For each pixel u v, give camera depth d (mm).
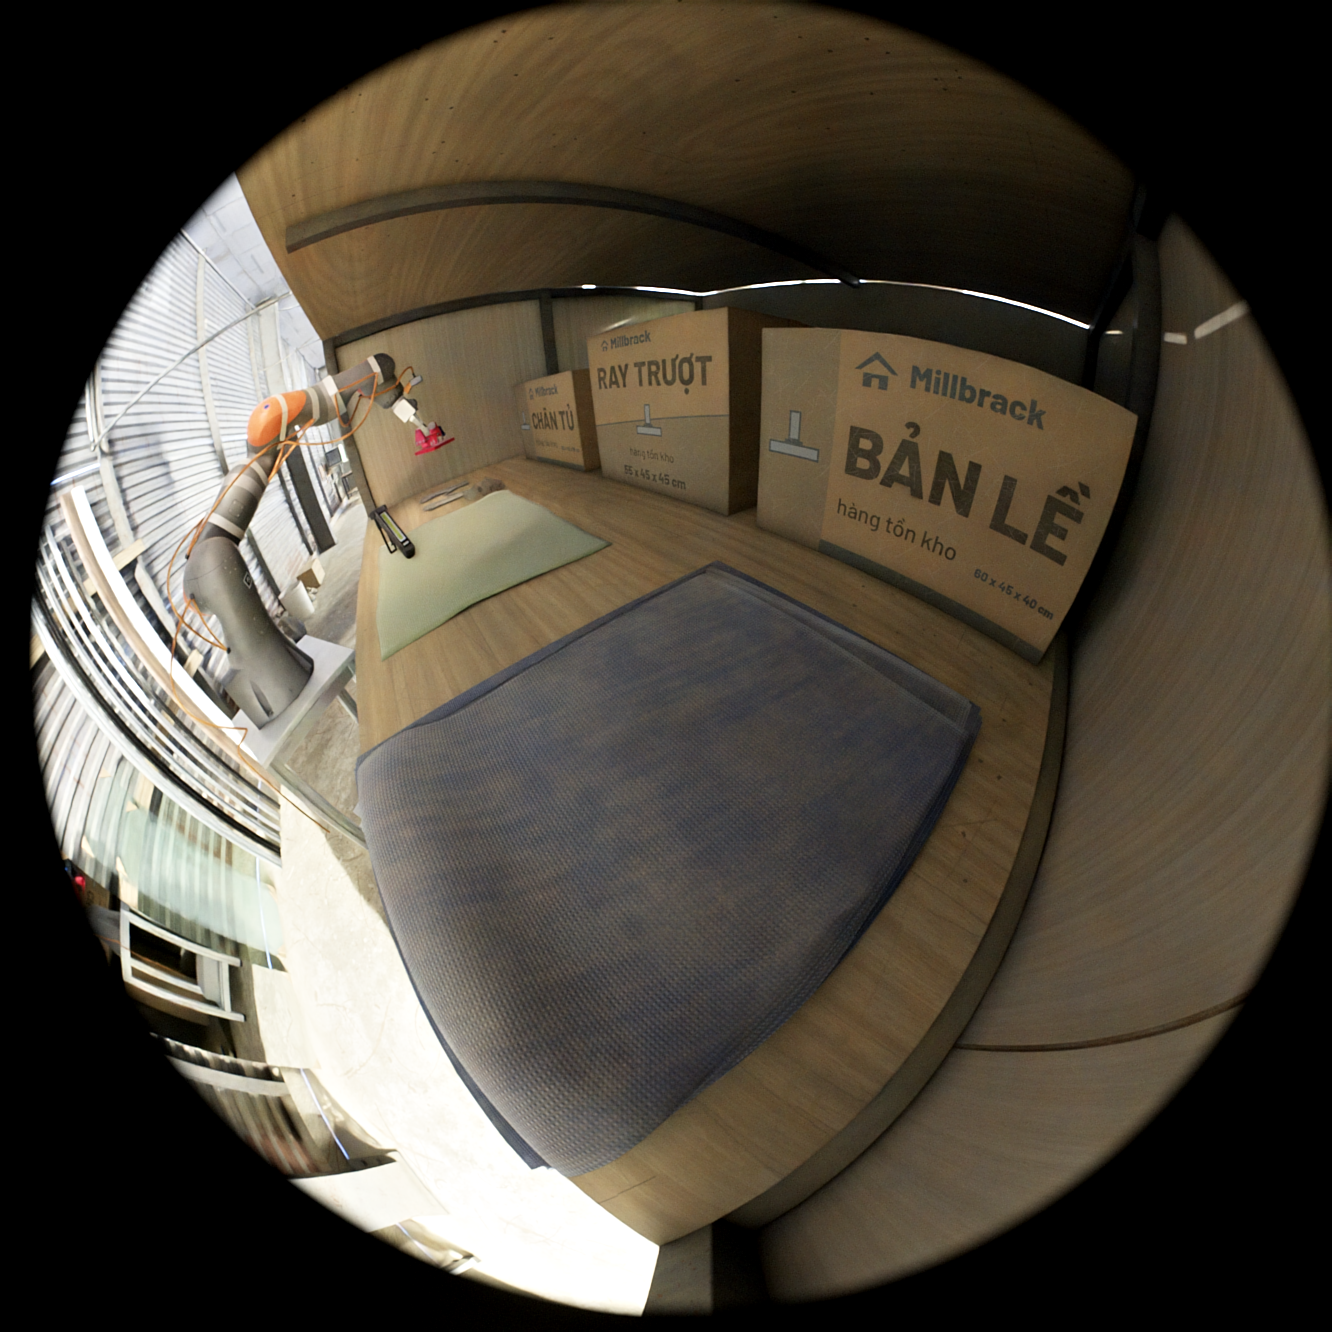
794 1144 95
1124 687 228
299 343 2990
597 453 1166
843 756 319
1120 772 178
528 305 1198
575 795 302
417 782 277
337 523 5118
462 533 847
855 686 382
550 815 287
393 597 630
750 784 307
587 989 178
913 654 452
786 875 243
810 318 1368
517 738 347
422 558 759
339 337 696
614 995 177
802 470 602
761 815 284
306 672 616
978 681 407
